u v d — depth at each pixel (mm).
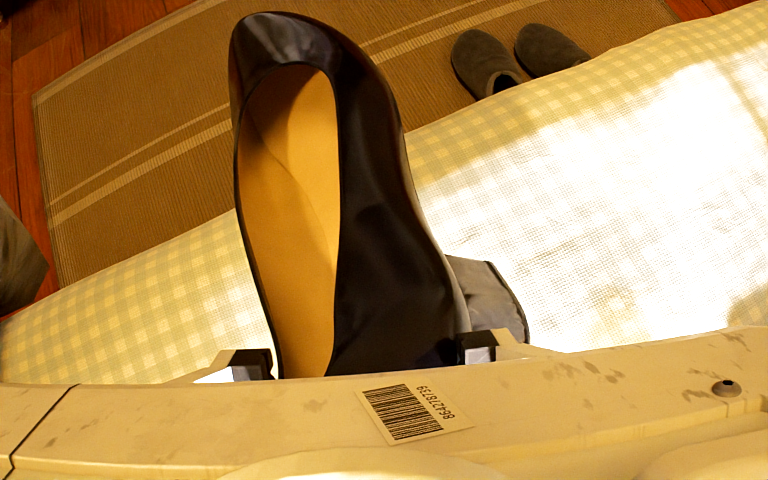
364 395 109
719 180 335
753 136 342
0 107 1125
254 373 156
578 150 351
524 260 333
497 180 353
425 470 60
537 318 320
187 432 98
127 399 112
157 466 87
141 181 993
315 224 270
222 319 340
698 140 346
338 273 178
